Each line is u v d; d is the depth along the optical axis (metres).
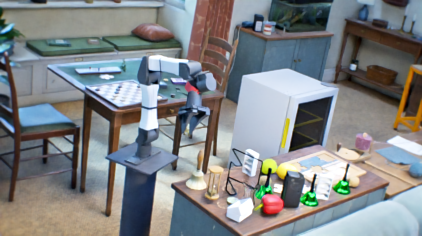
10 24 4.355
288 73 4.052
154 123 2.514
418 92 6.158
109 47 5.319
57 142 4.443
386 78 6.655
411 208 2.463
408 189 2.844
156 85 2.470
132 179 2.565
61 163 4.139
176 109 3.628
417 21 6.593
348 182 2.551
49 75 5.033
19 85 4.881
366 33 6.679
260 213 2.223
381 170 2.978
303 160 2.721
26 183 3.809
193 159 4.529
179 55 5.925
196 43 5.356
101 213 3.611
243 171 2.532
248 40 5.649
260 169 2.357
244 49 5.708
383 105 6.592
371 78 6.799
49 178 3.916
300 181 2.253
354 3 6.926
